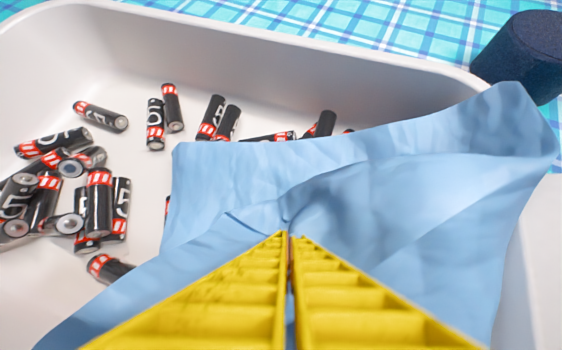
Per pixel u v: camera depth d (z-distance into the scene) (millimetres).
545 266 84
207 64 189
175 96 202
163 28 173
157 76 221
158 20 169
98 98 221
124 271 129
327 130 165
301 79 171
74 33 194
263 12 298
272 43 155
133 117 210
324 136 163
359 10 297
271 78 179
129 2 315
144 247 157
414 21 284
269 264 72
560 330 75
